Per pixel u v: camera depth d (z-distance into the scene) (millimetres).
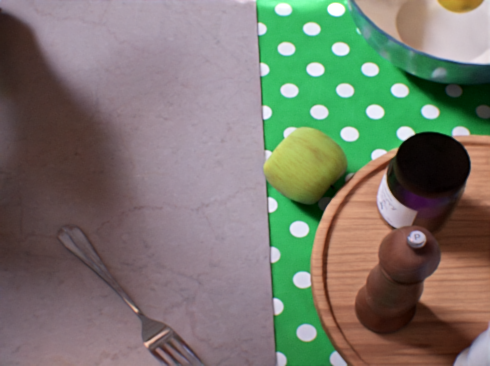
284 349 994
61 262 1024
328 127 1116
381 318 944
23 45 1147
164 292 1014
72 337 987
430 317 975
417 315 976
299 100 1130
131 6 1179
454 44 1168
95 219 1049
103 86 1126
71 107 1111
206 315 1005
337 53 1163
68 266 1023
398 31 1173
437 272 998
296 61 1155
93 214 1051
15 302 1002
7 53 1141
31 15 1168
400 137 1114
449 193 938
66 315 998
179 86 1130
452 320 975
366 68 1155
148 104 1117
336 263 998
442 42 1169
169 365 969
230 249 1040
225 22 1174
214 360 983
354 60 1159
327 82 1143
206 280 1022
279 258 1040
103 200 1059
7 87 1120
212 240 1043
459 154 950
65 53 1144
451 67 1042
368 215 1025
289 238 1051
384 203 993
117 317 1000
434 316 976
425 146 953
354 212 1025
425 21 1182
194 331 996
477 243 1015
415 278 851
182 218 1054
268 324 1003
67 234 1035
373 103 1133
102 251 1032
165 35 1162
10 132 1093
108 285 1015
